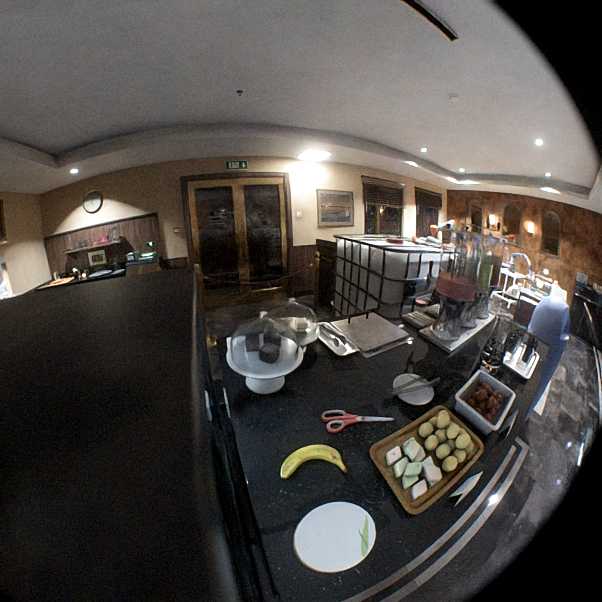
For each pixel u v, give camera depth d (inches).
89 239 114.71
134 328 7.64
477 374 16.00
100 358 5.73
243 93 59.73
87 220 112.31
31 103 29.51
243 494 19.29
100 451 2.79
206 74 45.93
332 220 140.40
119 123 66.48
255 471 15.24
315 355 31.23
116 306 10.05
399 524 6.99
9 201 70.92
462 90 23.87
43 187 89.08
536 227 56.17
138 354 5.98
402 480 10.48
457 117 40.28
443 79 24.63
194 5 17.48
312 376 26.90
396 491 9.59
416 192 144.29
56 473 2.07
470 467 7.83
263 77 49.19
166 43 28.73
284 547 8.13
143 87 46.47
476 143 51.24
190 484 2.42
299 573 5.78
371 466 13.22
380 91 46.06
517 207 72.20
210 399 21.13
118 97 47.85
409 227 155.37
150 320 8.25
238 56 37.95
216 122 84.61
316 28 24.00
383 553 5.22
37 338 6.84
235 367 23.61
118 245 116.20
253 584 6.03
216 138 85.85
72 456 2.53
